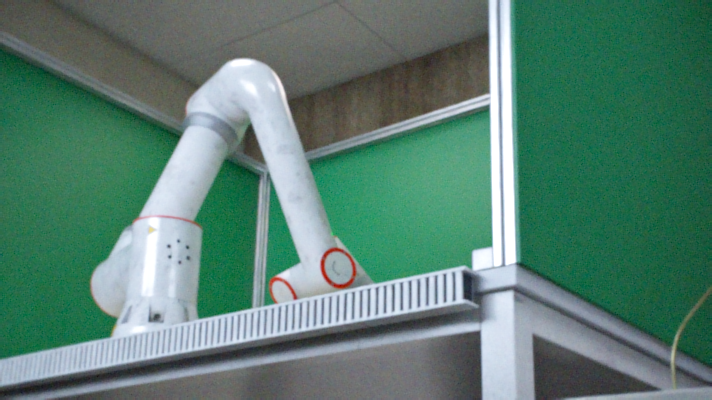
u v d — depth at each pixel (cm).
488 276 112.3
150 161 278.6
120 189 267.8
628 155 145.2
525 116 117.8
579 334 123.9
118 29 378.7
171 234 159.1
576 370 153.8
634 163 146.8
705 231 170.2
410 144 283.9
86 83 261.1
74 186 255.5
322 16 366.1
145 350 141.8
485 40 375.1
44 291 242.7
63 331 245.2
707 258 168.5
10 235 237.8
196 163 182.5
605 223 133.3
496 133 116.9
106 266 170.7
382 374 159.7
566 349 120.8
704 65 186.8
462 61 379.0
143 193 274.3
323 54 392.1
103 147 265.6
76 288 250.5
